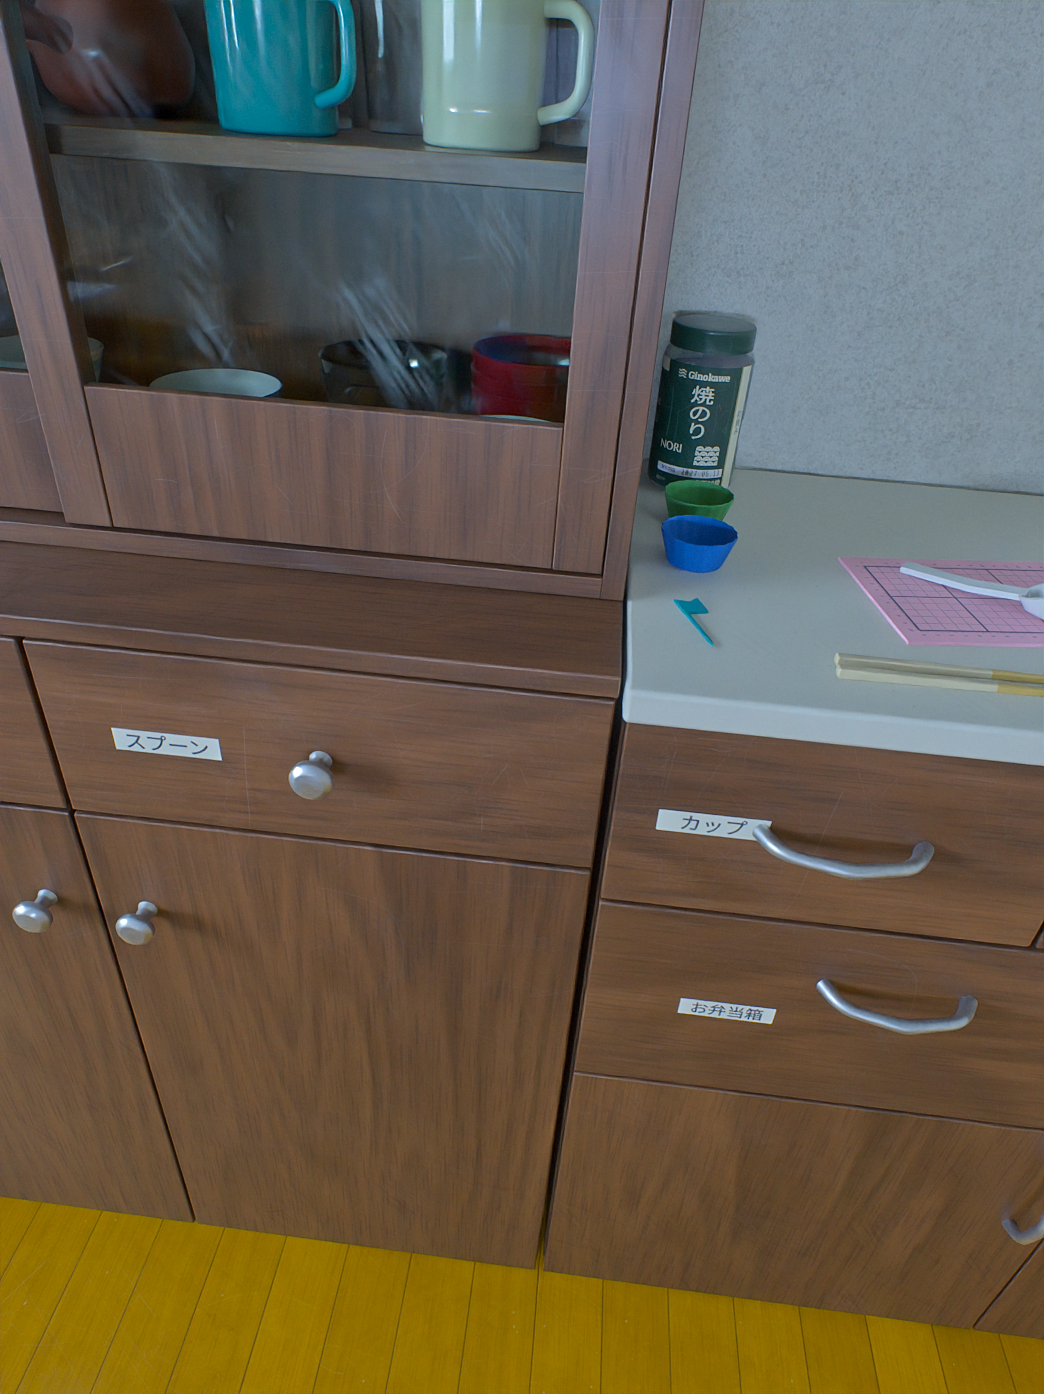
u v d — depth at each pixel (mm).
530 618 598
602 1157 842
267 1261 1032
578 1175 865
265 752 604
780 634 600
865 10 679
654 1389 951
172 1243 1042
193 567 632
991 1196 813
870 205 750
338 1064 801
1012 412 830
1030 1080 716
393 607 600
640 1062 755
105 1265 1019
